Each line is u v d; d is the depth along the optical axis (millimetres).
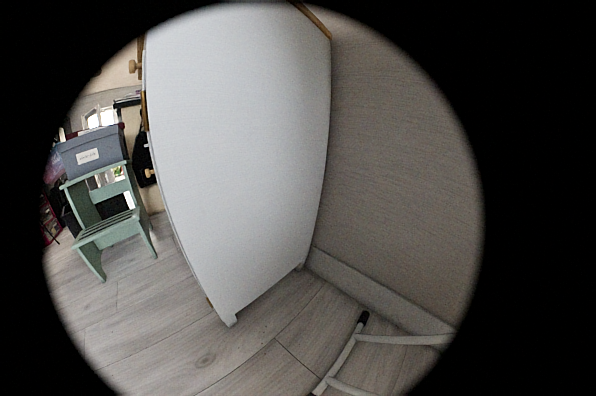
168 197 138
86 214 420
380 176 263
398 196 244
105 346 211
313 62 173
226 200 194
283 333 346
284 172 251
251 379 237
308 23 115
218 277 243
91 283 394
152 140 103
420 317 225
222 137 151
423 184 189
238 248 249
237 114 149
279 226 309
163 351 267
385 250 305
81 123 1360
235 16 69
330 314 383
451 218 153
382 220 293
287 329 356
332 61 205
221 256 229
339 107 263
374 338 237
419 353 187
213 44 83
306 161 283
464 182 113
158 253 627
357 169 301
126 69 1168
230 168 177
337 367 229
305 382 223
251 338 335
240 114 151
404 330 270
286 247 373
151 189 923
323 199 414
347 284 424
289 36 119
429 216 195
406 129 176
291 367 261
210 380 226
